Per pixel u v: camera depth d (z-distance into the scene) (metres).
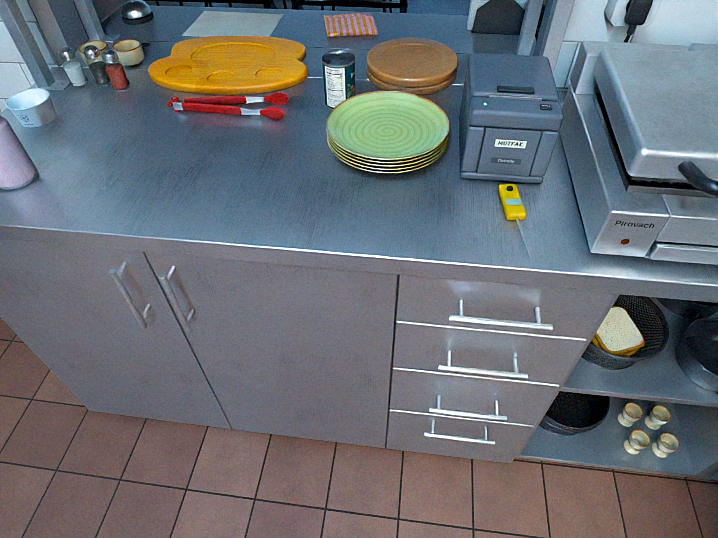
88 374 1.278
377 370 1.062
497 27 1.267
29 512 1.379
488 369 1.001
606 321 1.125
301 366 1.094
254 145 0.965
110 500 1.399
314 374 1.113
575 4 0.952
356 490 1.407
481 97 0.803
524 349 0.931
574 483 1.407
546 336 0.893
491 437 1.239
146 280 0.926
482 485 1.409
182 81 1.101
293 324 0.971
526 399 1.072
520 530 1.329
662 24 0.957
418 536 1.324
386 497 1.393
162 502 1.393
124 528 1.349
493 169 0.852
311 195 0.861
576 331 0.869
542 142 0.800
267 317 0.965
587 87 0.869
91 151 0.963
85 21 1.260
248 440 1.510
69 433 1.533
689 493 1.383
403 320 0.912
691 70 0.751
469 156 0.839
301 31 1.310
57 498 1.404
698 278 0.722
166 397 1.320
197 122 1.024
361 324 0.940
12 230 0.834
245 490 1.412
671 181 0.681
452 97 1.072
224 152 0.951
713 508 1.354
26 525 1.356
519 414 1.128
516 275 0.752
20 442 1.515
